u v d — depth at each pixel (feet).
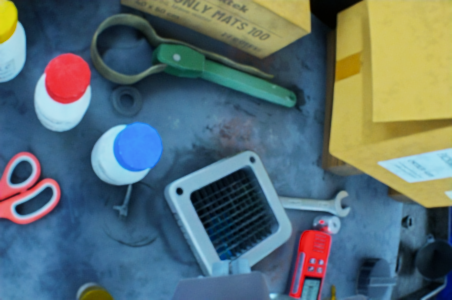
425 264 3.331
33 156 1.047
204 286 0.323
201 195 1.455
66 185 1.132
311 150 1.905
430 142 1.274
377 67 1.345
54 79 0.851
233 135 1.606
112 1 1.346
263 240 1.441
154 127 1.382
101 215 1.191
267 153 1.708
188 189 1.333
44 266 1.020
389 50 1.334
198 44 1.578
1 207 0.939
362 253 2.065
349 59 1.777
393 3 1.402
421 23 1.266
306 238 1.649
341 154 1.672
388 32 1.368
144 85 1.384
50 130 1.126
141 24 1.354
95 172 1.207
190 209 1.312
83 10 1.260
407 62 1.257
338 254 1.915
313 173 1.884
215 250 1.315
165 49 1.360
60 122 1.011
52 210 1.083
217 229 1.414
